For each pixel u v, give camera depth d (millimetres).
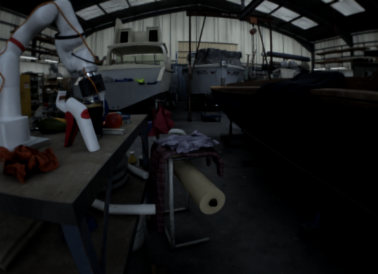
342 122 521
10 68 420
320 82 659
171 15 11235
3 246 389
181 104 10476
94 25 10758
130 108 5346
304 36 11524
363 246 848
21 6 5259
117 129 692
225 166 2390
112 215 737
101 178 391
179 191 1809
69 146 537
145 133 1166
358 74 2516
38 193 272
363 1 4624
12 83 437
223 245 1120
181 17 11309
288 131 859
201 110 7917
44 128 679
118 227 667
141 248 1087
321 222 981
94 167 398
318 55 11160
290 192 1706
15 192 261
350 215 977
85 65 681
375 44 5961
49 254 476
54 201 255
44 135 665
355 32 7626
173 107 8749
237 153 2855
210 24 11508
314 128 669
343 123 517
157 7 10484
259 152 2884
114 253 537
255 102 892
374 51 2037
